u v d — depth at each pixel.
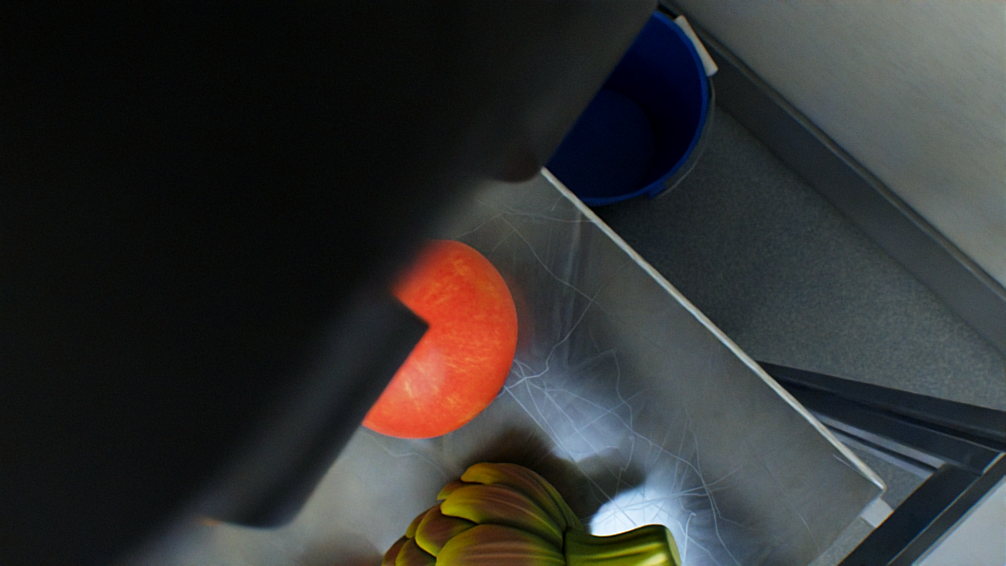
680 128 1.006
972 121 0.723
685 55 0.932
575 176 1.170
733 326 1.134
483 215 0.317
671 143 1.048
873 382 1.106
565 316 0.311
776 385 0.300
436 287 0.244
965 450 0.365
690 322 0.304
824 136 0.975
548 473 0.309
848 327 1.114
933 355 1.097
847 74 0.825
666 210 1.153
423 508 0.315
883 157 0.912
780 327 1.126
